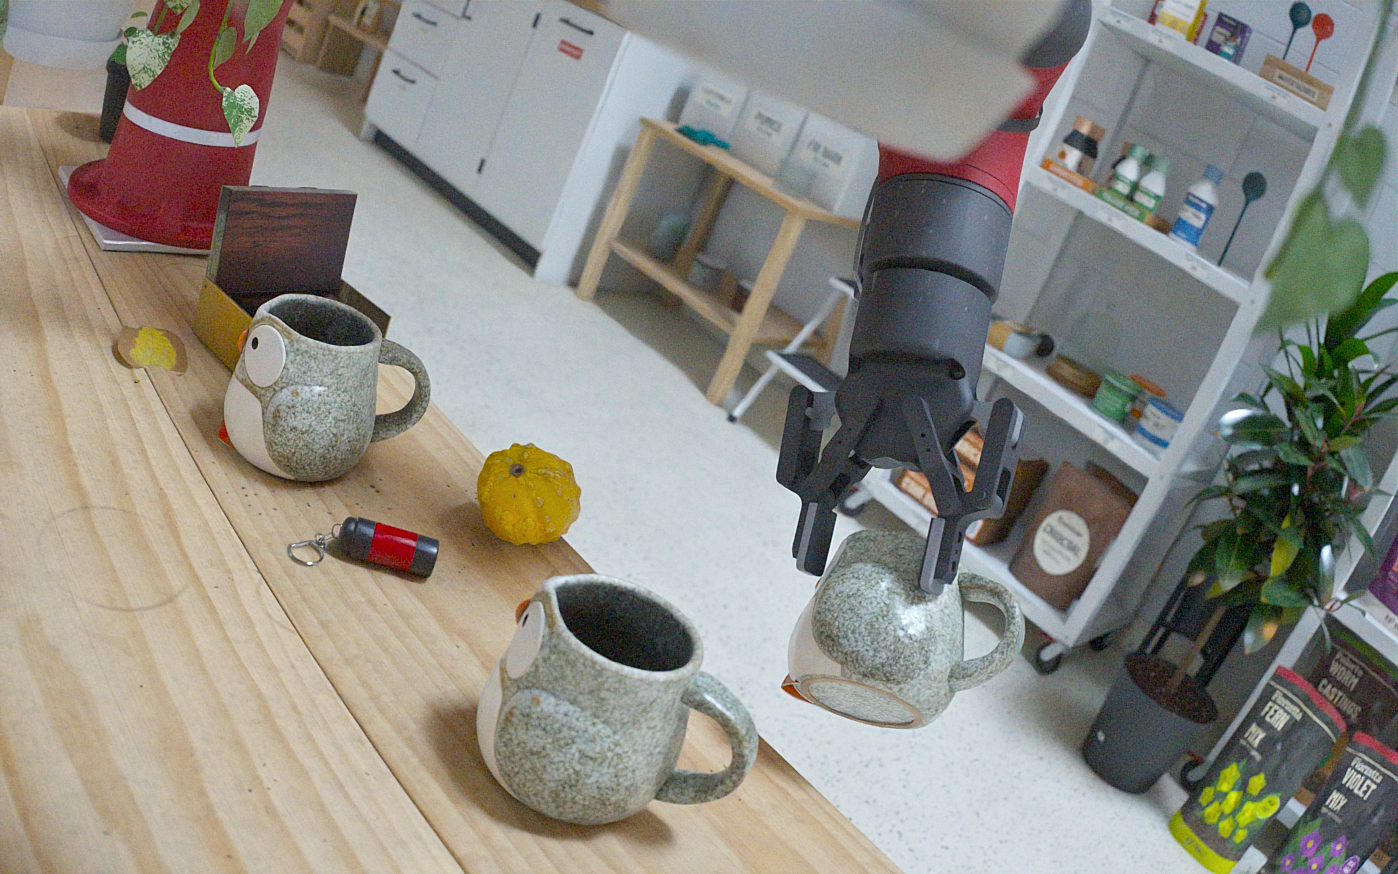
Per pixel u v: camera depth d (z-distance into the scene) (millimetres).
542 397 2854
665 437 2934
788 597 2419
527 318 3322
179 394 690
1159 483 2339
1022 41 177
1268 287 2153
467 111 3909
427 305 3105
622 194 3533
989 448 581
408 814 462
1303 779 1908
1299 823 1914
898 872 551
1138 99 2815
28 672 423
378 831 445
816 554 629
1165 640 2605
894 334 605
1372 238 2368
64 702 420
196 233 886
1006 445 579
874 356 624
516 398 2786
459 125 3941
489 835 471
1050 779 2132
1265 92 2128
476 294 3336
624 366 3279
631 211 3772
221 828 406
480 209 3976
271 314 653
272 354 626
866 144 3080
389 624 578
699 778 507
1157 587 2804
